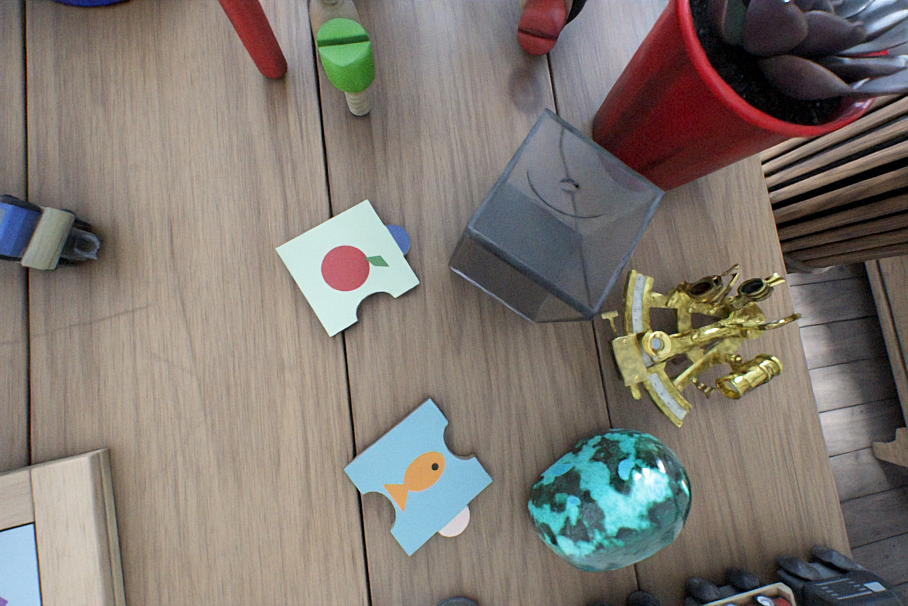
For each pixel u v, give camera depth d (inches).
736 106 5.61
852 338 45.34
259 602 7.12
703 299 8.03
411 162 8.69
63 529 6.39
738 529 8.80
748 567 8.72
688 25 5.57
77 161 7.60
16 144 7.45
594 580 8.13
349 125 8.57
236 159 8.09
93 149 7.67
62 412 7.01
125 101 7.89
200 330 7.56
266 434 7.50
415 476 7.59
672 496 6.07
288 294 7.90
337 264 7.88
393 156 8.64
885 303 40.96
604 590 8.14
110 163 7.69
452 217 8.67
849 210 17.33
